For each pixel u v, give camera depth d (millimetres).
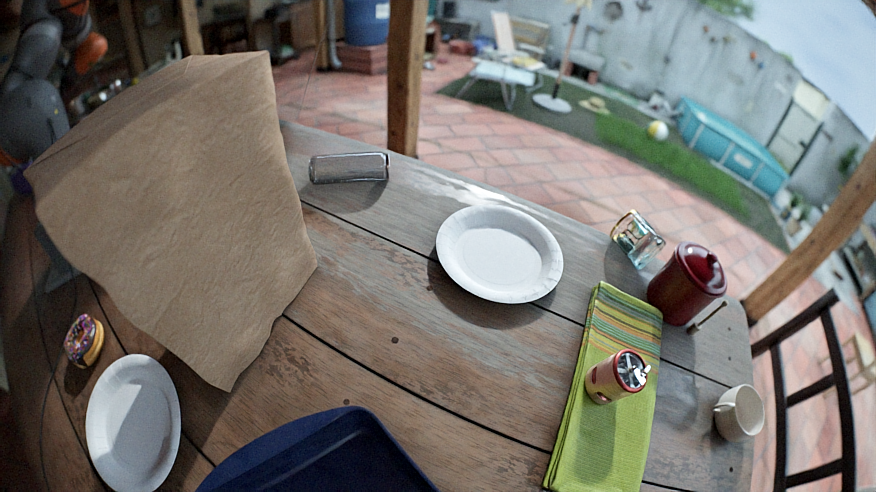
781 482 354
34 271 347
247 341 357
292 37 3649
